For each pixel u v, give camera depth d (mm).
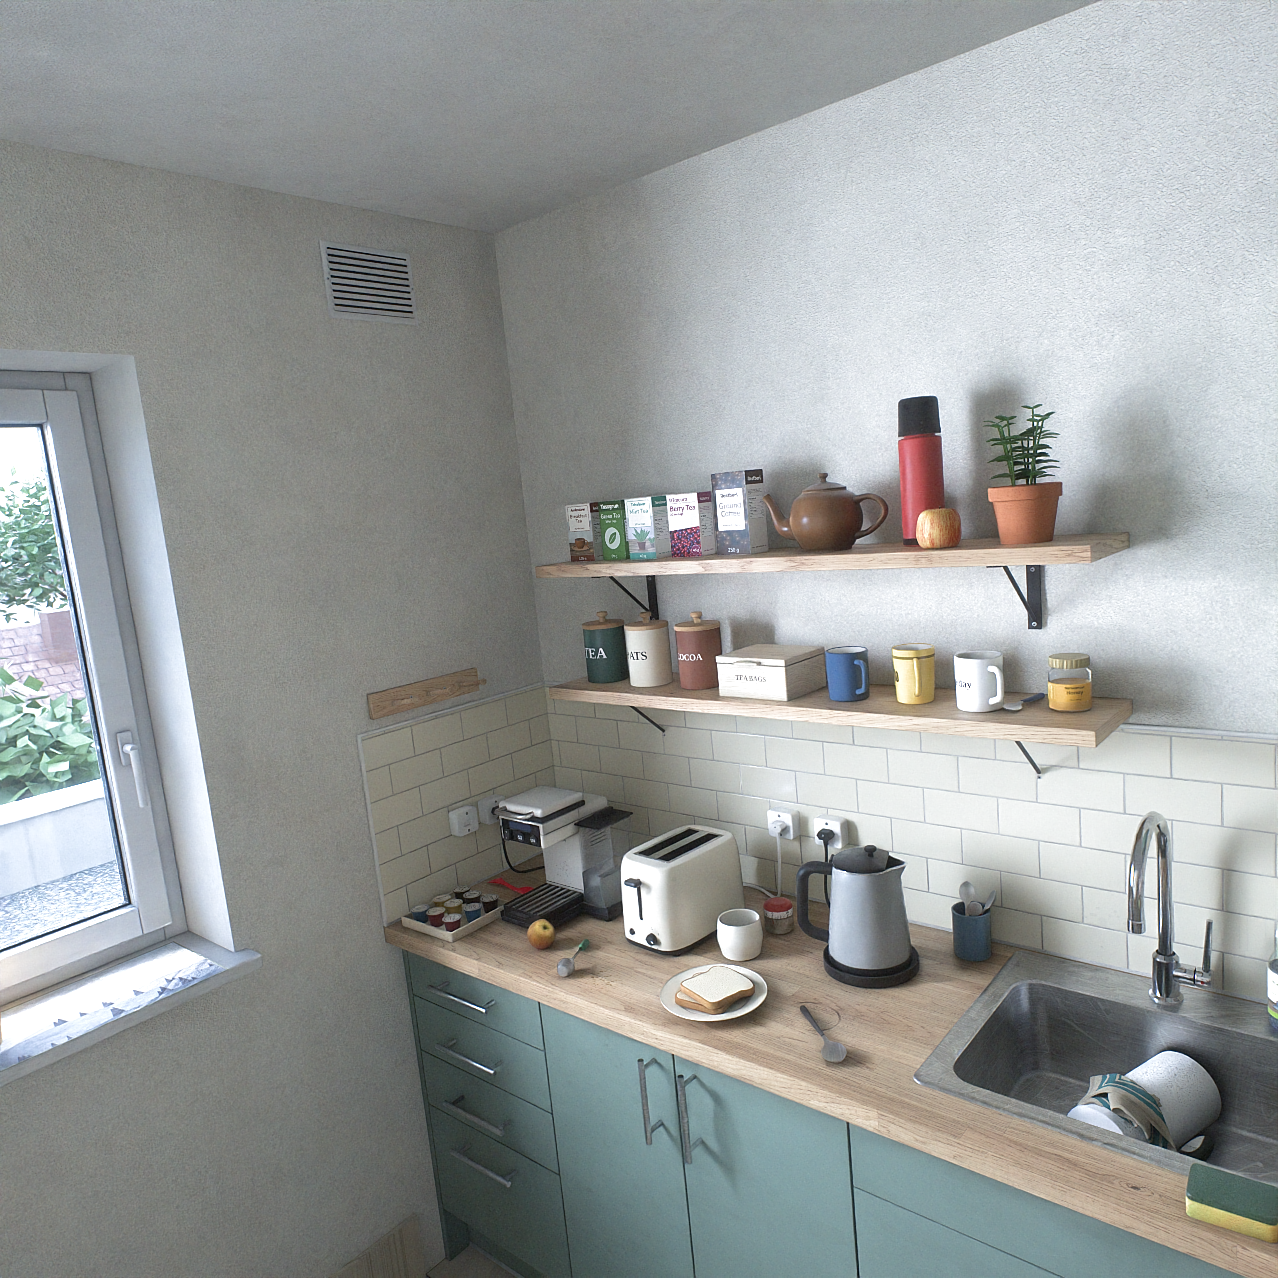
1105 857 1723
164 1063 1860
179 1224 1890
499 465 2477
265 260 1978
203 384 1886
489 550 2458
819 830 2071
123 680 1958
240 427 1946
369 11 1327
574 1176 1995
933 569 1845
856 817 2044
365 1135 2214
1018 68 1596
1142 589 1614
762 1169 1646
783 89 1724
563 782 2627
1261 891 1570
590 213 2231
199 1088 1914
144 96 1513
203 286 1882
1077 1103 1646
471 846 2424
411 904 2287
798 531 1807
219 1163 1949
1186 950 1662
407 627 2270
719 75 1640
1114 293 1563
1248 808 1561
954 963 1819
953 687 1861
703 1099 1709
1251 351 1458
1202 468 1527
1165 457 1557
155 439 1819
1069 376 1629
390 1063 2263
